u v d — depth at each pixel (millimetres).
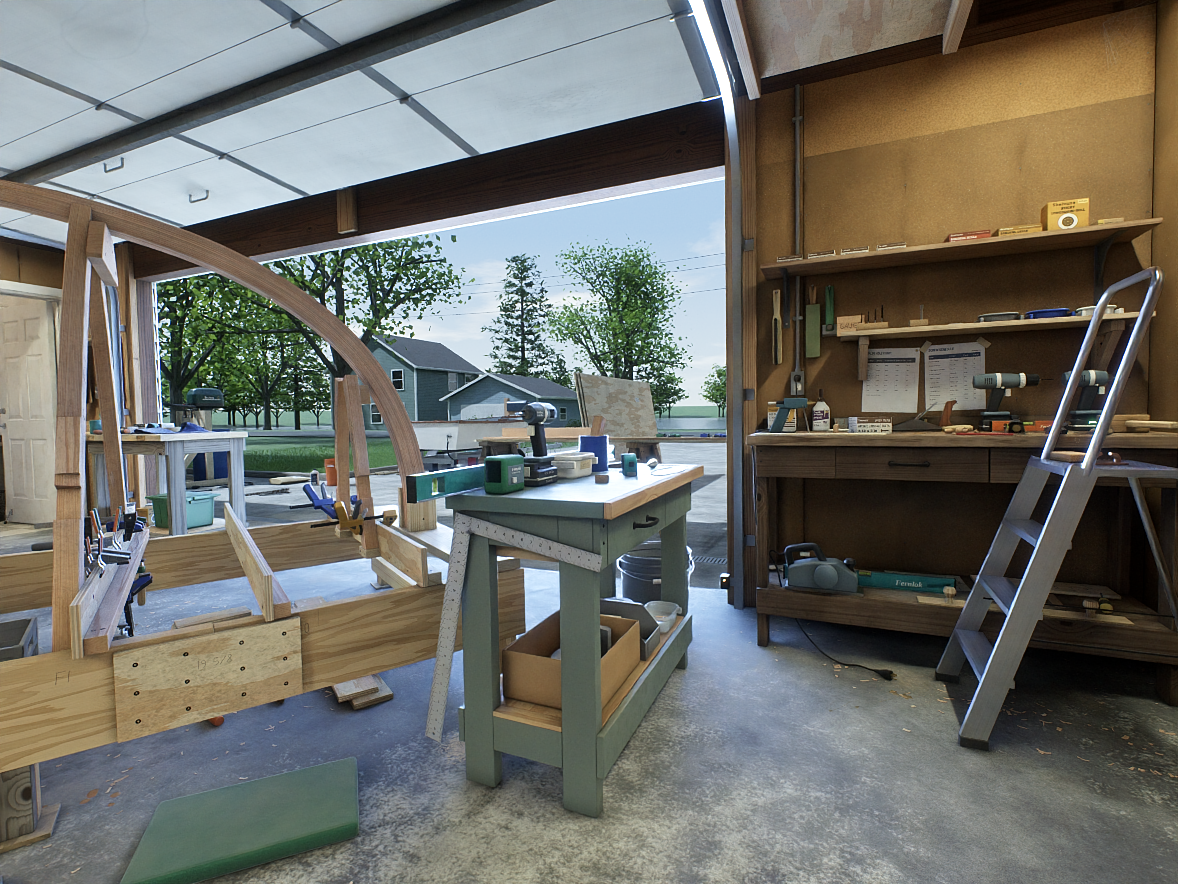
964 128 2311
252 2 1858
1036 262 2234
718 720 1718
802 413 2613
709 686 1933
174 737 1671
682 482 1783
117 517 1774
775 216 2623
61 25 1948
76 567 1393
